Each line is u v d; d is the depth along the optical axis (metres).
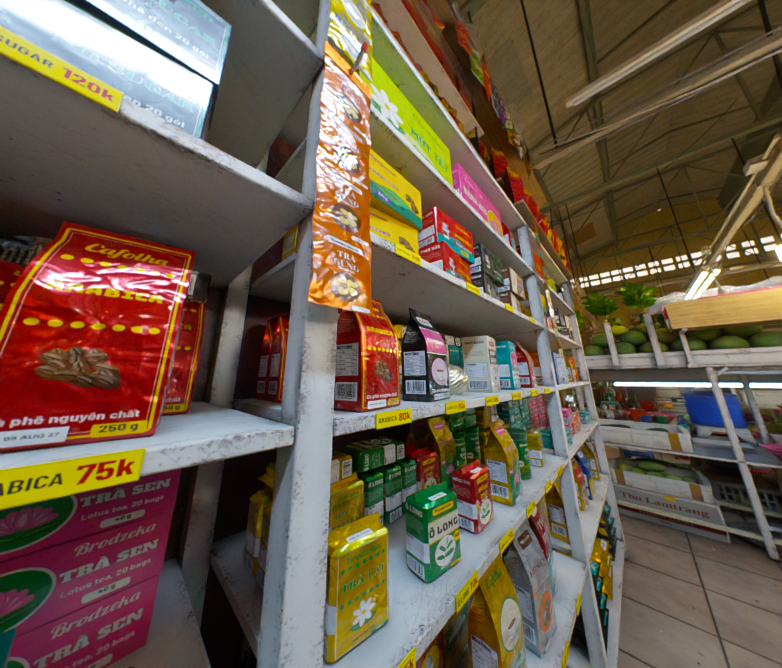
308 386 0.224
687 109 4.693
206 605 0.396
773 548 1.296
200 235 0.308
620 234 8.041
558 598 0.634
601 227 7.047
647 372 2.073
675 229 7.203
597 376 2.287
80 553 0.236
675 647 0.886
